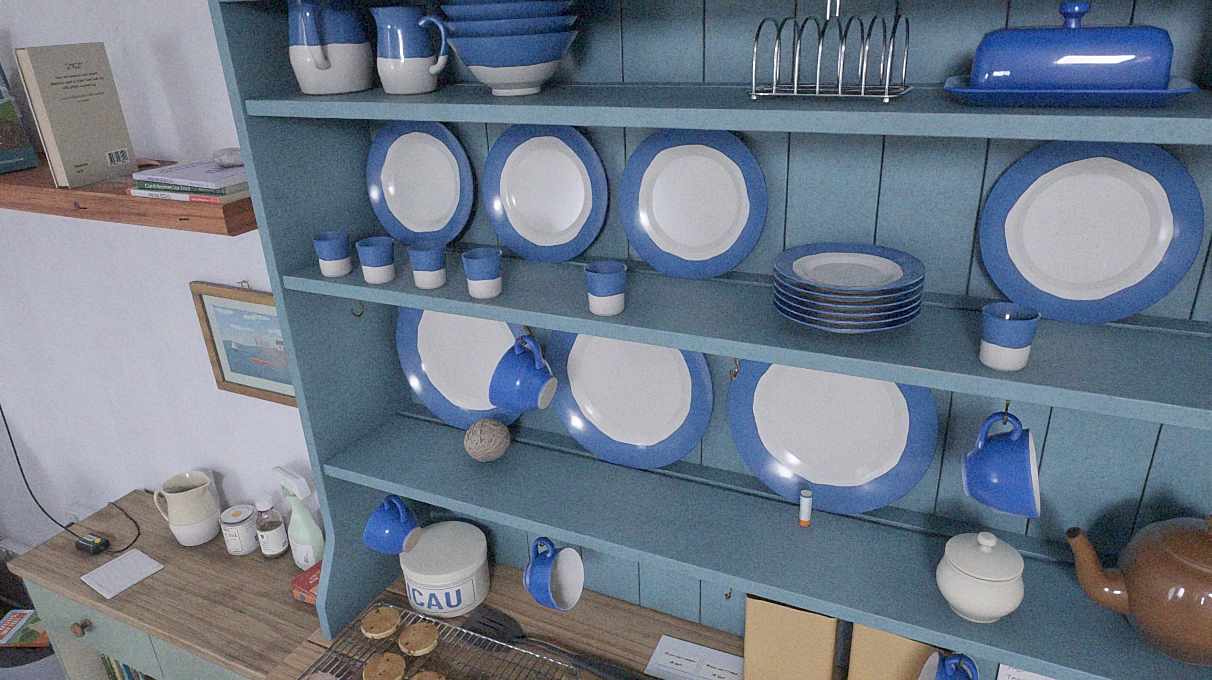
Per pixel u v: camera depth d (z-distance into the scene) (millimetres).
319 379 1212
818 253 910
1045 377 736
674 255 1046
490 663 1261
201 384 1741
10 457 2304
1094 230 837
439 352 1325
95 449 2062
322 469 1245
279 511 1794
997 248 873
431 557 1353
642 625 1321
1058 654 832
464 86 1054
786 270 855
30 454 2239
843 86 807
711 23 944
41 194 1329
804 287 837
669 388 1151
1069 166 828
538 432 1302
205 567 1713
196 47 1368
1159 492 921
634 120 798
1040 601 903
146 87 1461
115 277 1732
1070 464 954
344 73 1016
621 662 1251
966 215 900
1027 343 738
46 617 1806
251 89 1032
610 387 1195
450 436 1302
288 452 1694
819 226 979
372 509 1366
